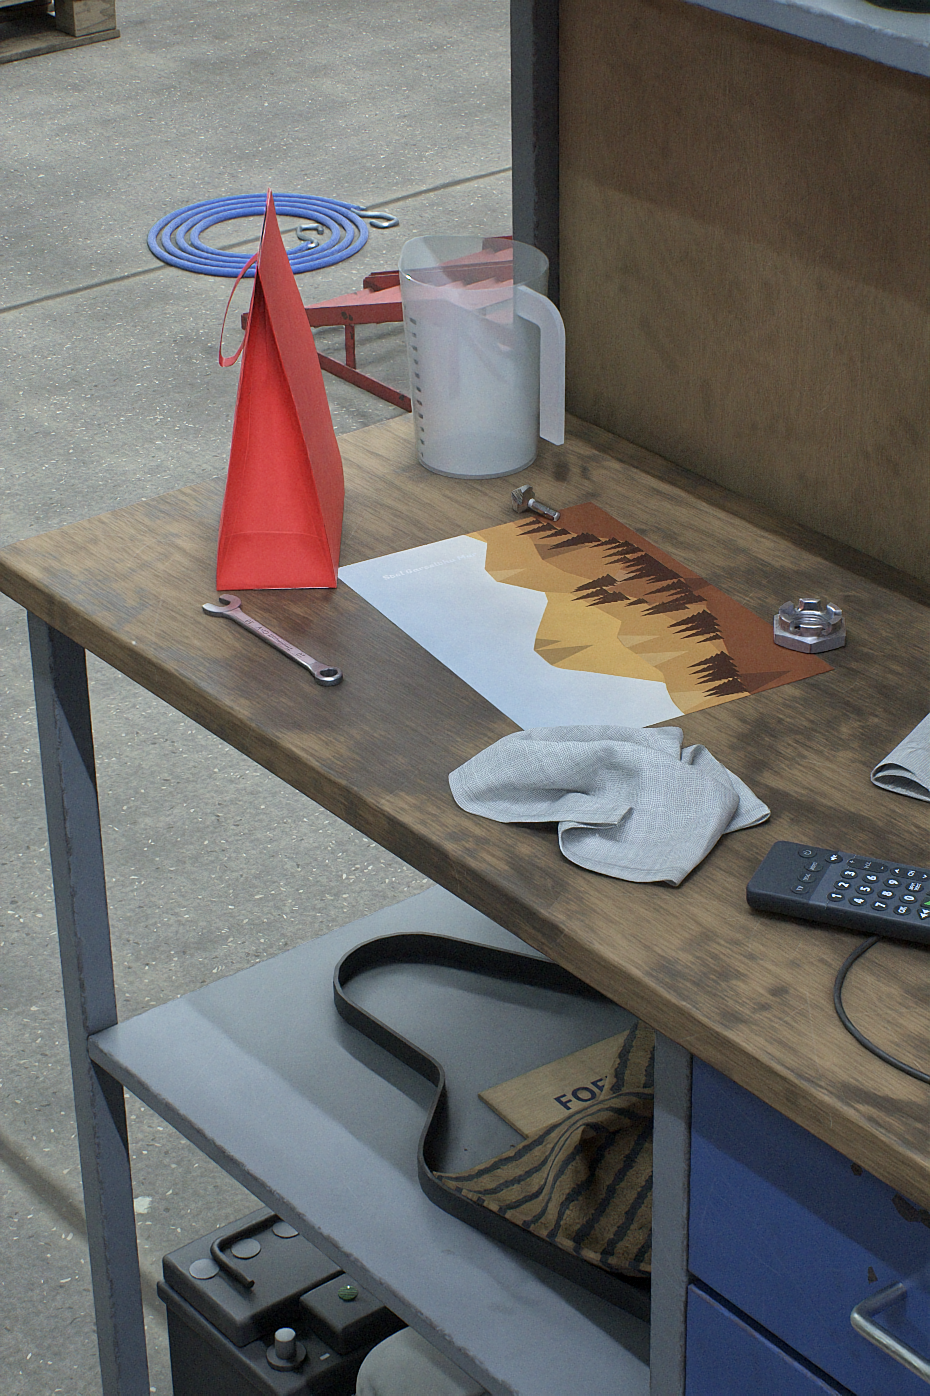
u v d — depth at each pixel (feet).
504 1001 7.645
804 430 7.042
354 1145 7.135
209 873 11.294
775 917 5.559
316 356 6.987
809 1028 5.250
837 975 5.370
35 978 10.702
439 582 6.777
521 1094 7.277
